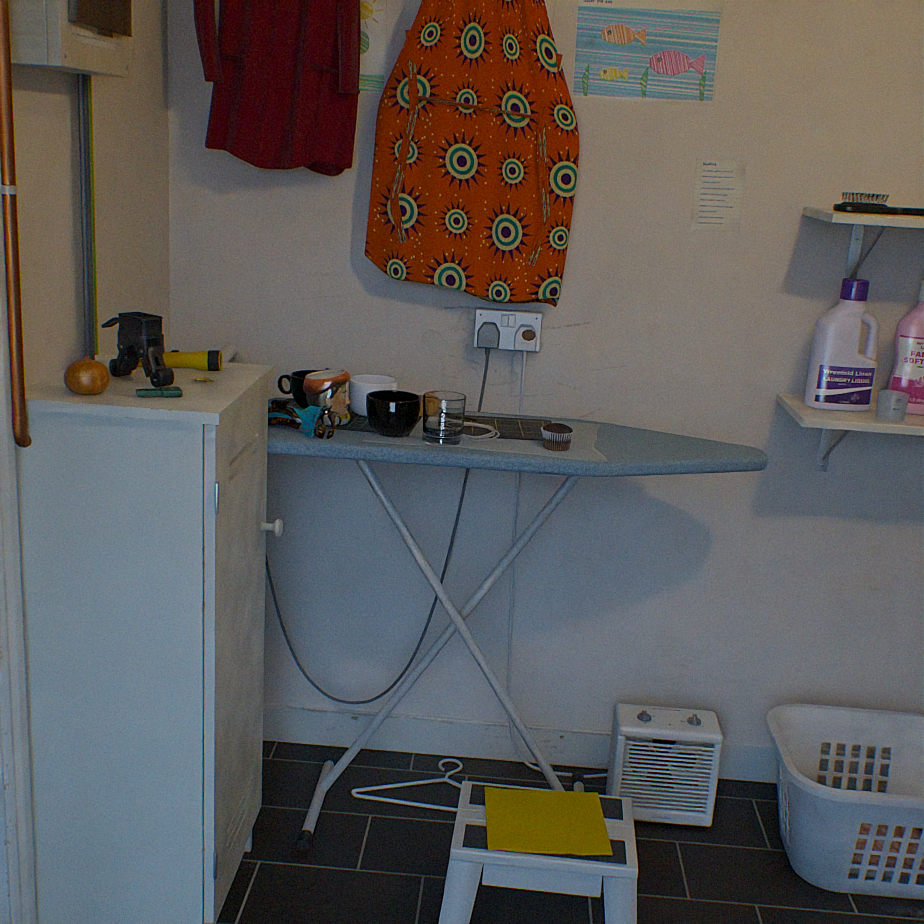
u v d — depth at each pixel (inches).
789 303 98.22
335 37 90.55
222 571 74.55
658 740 102.54
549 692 109.22
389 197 95.13
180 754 76.12
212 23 89.86
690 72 93.63
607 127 95.17
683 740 99.47
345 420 90.73
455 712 110.32
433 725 110.25
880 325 98.30
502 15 89.93
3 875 75.23
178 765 76.35
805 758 103.58
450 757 110.91
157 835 77.89
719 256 97.48
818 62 92.94
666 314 99.04
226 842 81.78
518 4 89.97
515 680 109.07
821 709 102.99
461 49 91.17
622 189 96.44
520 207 94.45
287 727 111.16
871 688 107.31
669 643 107.21
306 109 91.94
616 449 89.07
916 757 102.97
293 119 92.50
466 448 86.55
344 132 93.47
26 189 70.40
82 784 77.14
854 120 93.98
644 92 94.25
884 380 99.54
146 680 74.79
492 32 90.66
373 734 110.86
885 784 107.40
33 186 71.37
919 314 93.05
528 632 107.68
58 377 76.11
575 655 108.05
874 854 92.17
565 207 94.67
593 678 108.58
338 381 89.22
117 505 71.63
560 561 105.62
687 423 101.50
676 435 94.75
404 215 95.25
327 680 110.15
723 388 100.49
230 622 77.90
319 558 106.83
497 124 93.05
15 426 69.29
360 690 110.24
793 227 96.51
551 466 84.90
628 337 99.75
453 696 109.88
